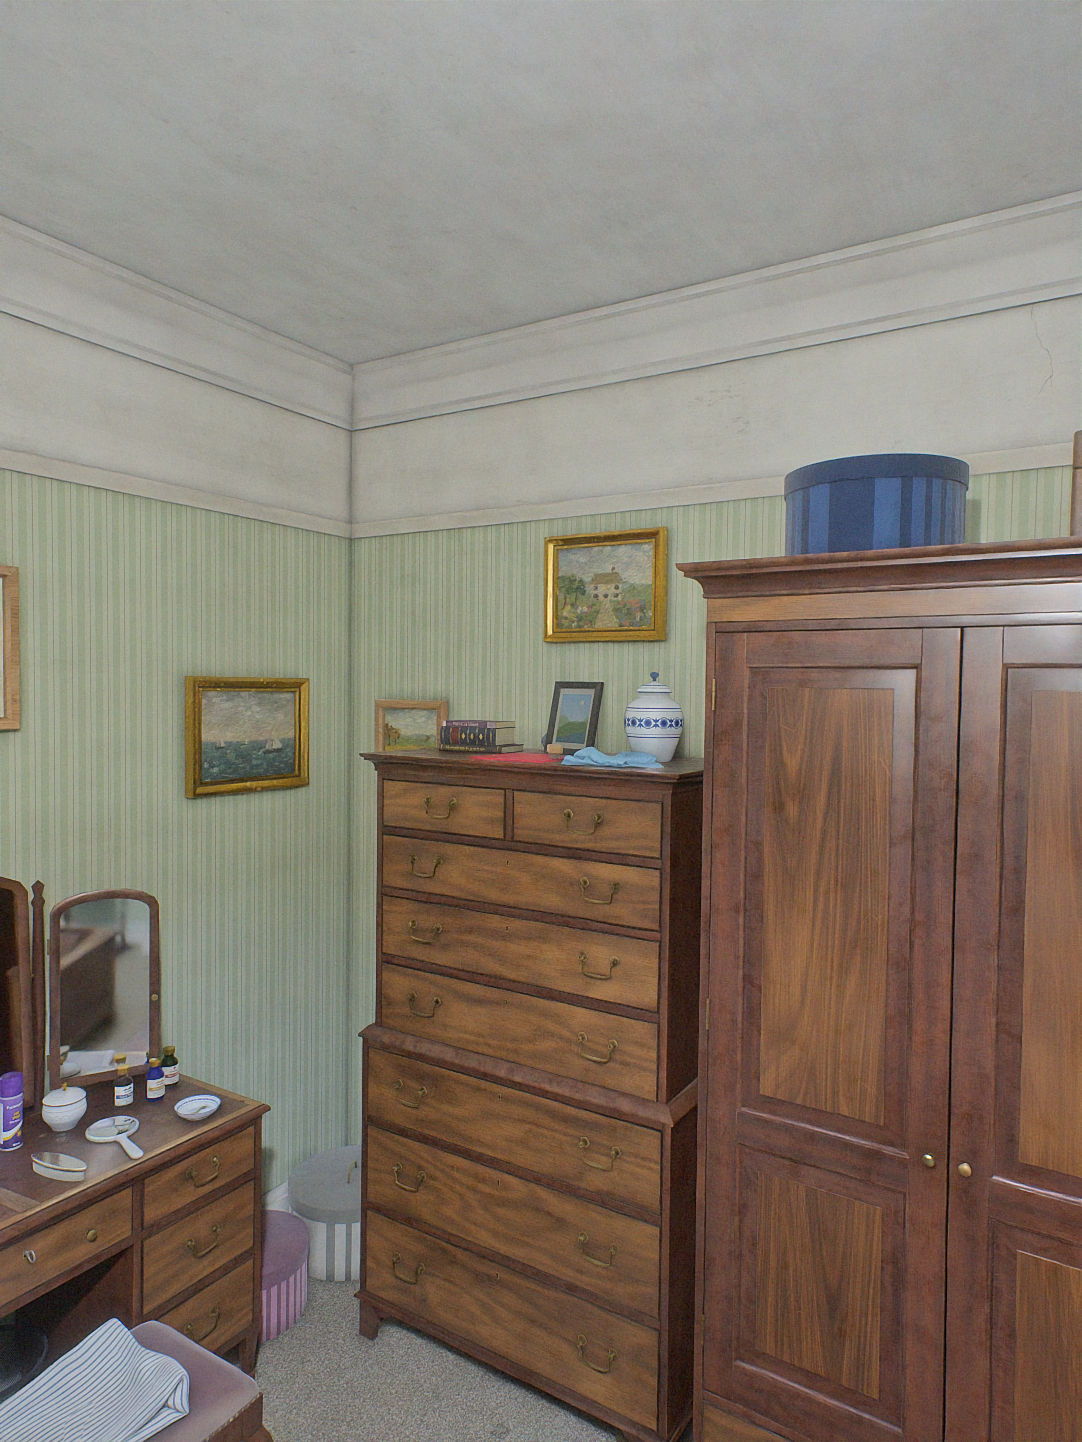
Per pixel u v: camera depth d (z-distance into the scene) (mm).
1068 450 2118
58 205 2108
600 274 2402
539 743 2922
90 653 2515
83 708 2503
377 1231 2622
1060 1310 1635
